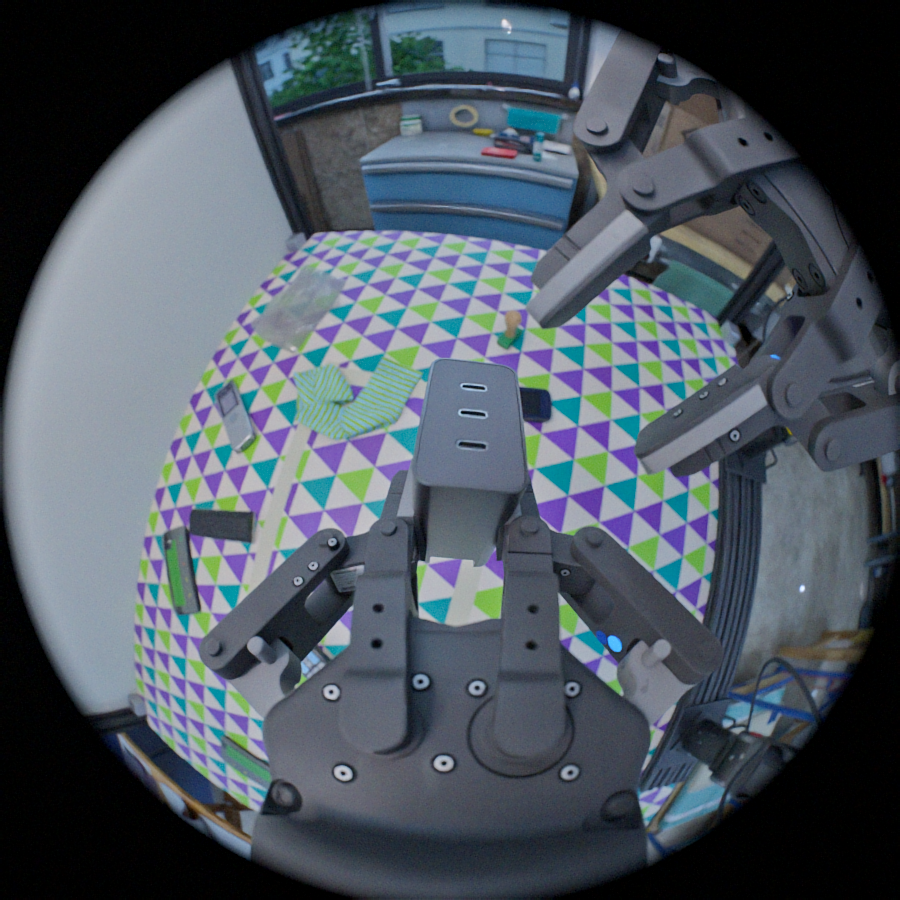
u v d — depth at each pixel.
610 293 0.542
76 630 0.162
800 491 1.054
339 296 0.548
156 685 0.287
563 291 0.064
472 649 0.060
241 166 0.335
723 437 0.056
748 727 0.157
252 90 0.179
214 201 0.333
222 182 0.320
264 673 0.055
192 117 0.137
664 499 0.407
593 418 0.451
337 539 0.086
